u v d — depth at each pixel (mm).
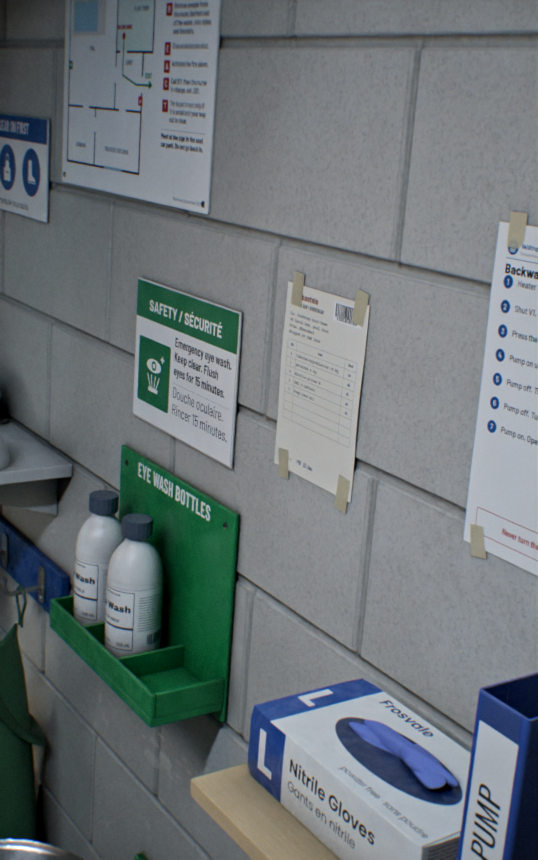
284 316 1236
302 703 1035
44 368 1804
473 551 1020
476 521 1014
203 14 1311
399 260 1077
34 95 1740
